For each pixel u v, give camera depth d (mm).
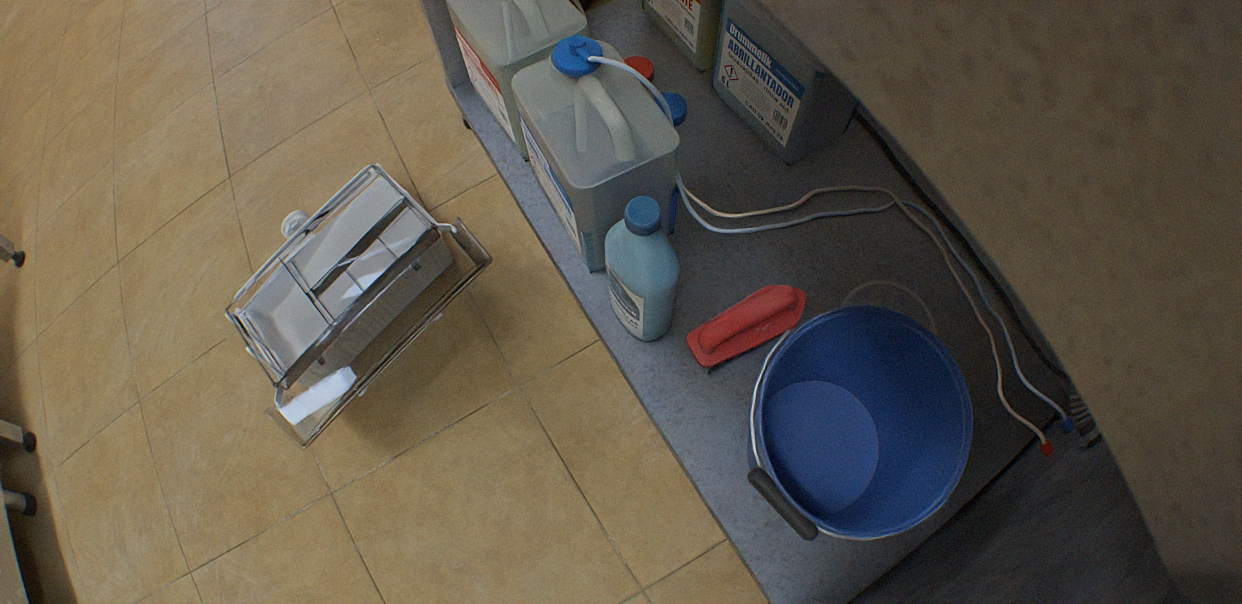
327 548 782
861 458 702
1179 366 125
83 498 785
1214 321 106
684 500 809
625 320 732
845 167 853
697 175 848
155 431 839
